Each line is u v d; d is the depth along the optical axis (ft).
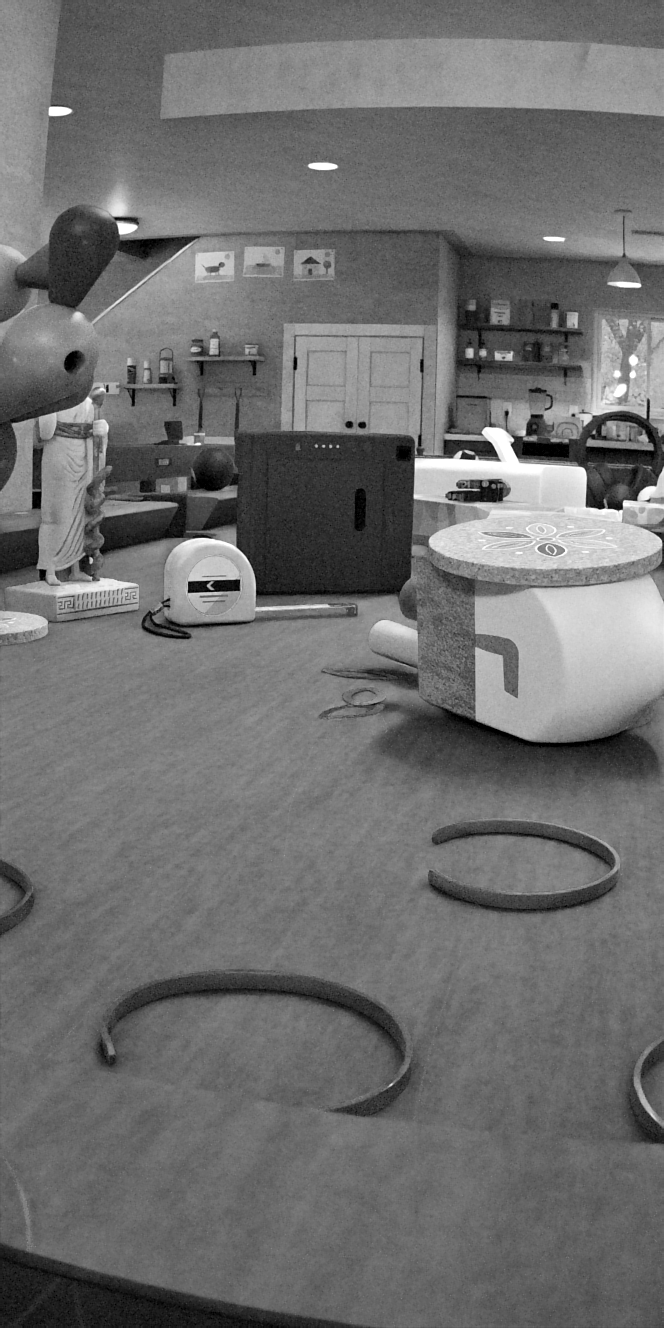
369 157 18.952
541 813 1.234
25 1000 0.779
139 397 28.684
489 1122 0.645
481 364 29.461
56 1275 0.321
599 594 1.421
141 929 0.914
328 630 2.366
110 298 32.046
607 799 1.285
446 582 1.557
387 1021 0.758
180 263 27.864
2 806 1.201
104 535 3.730
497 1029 0.762
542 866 1.076
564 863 1.084
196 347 27.703
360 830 1.171
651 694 1.422
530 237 26.008
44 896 0.969
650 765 1.425
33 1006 0.771
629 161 17.696
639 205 21.171
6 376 1.313
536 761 1.438
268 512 2.822
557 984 0.830
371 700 1.738
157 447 18.224
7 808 1.196
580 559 1.448
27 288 1.560
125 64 13.580
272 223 25.764
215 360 27.711
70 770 1.344
